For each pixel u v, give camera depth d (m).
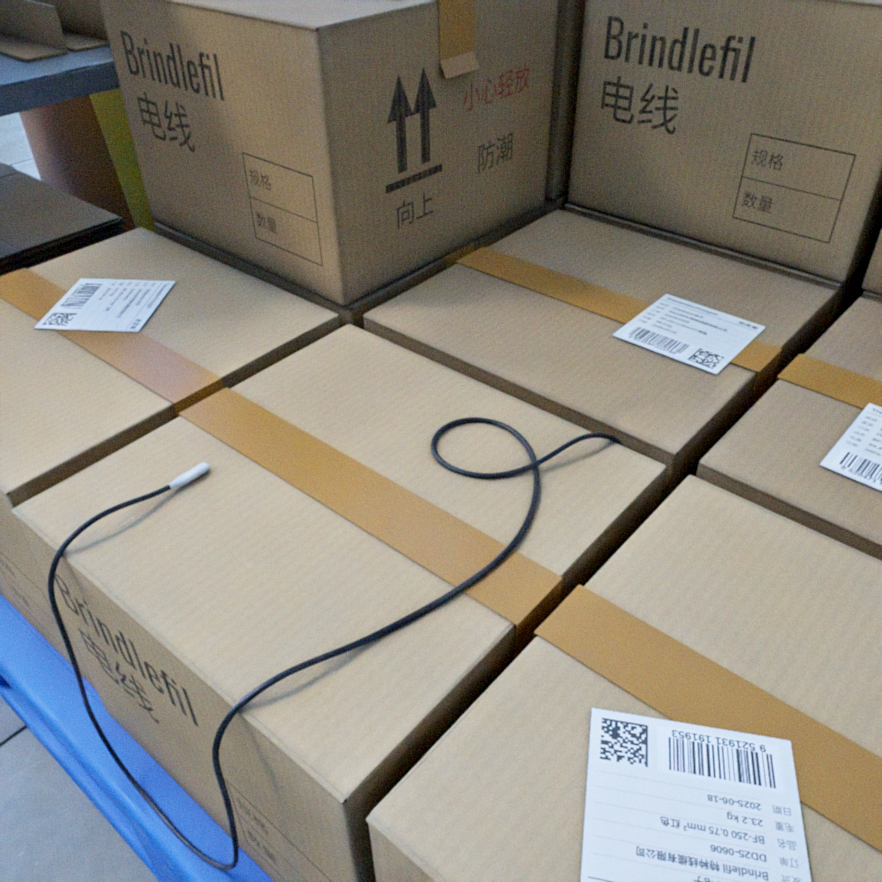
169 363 0.702
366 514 0.549
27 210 1.328
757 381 0.688
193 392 0.667
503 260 0.852
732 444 0.606
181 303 0.789
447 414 0.640
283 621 0.480
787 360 0.746
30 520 0.551
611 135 0.890
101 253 0.881
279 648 0.465
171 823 0.632
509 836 0.378
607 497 0.561
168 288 0.811
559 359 0.702
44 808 0.799
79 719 0.709
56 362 0.709
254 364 0.709
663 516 0.546
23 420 0.642
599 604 0.485
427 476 0.581
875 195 0.750
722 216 0.850
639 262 0.846
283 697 0.439
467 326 0.748
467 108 0.791
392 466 0.590
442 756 0.411
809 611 0.480
